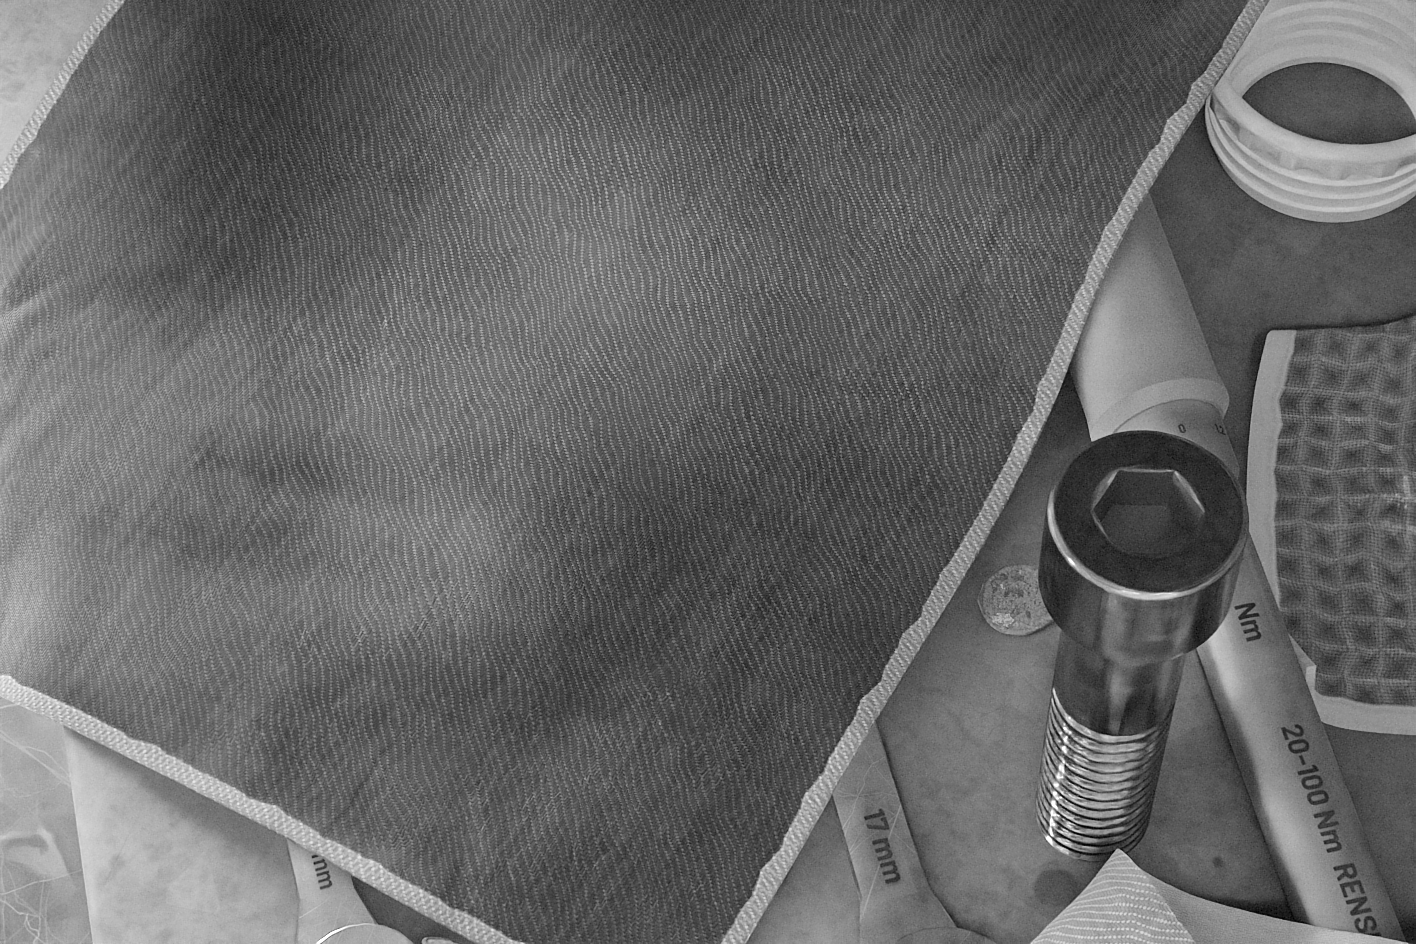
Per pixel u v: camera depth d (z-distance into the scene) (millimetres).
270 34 849
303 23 852
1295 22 844
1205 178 836
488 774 739
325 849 729
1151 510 635
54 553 779
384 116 836
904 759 745
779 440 783
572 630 759
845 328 800
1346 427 785
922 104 820
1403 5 832
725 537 771
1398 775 740
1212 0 816
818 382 792
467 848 729
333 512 778
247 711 749
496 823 732
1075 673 660
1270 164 813
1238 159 821
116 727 752
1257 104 849
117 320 812
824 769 736
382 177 829
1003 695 754
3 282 826
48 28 873
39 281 822
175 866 735
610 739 744
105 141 837
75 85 847
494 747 743
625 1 839
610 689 751
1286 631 738
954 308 795
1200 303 814
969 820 736
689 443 784
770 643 754
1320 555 766
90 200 831
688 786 737
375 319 811
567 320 805
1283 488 778
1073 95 804
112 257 822
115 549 774
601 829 730
